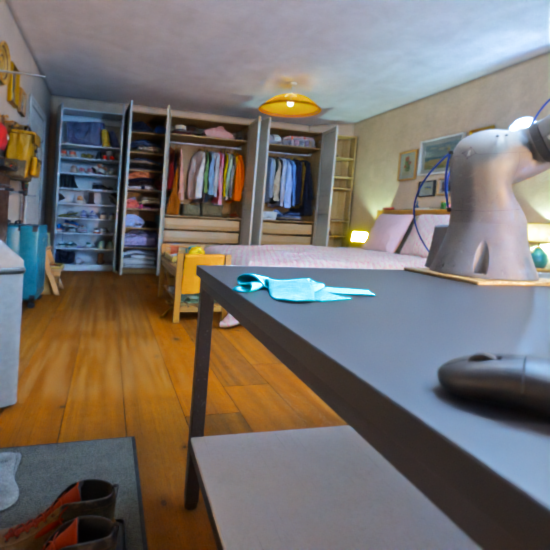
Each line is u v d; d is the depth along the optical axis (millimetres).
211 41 3524
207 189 5468
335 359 380
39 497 1088
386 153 5335
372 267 3297
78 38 3602
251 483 890
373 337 462
